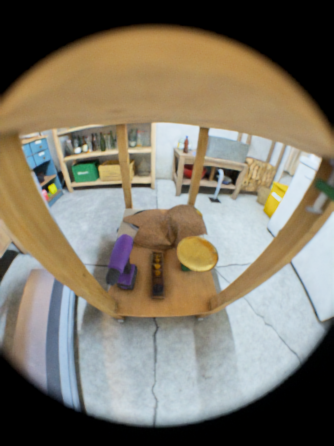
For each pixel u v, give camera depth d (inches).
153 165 58.17
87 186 71.55
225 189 72.38
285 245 6.66
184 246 22.05
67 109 2.78
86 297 11.12
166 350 18.78
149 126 56.85
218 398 9.84
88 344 18.28
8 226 4.22
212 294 20.06
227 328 21.19
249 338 18.44
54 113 2.73
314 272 20.66
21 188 3.88
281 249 7.01
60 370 10.13
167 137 61.03
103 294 13.66
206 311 17.87
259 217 52.19
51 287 18.18
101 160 68.69
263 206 60.49
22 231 4.46
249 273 10.50
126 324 22.64
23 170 3.81
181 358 17.40
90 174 62.12
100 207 54.35
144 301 19.38
